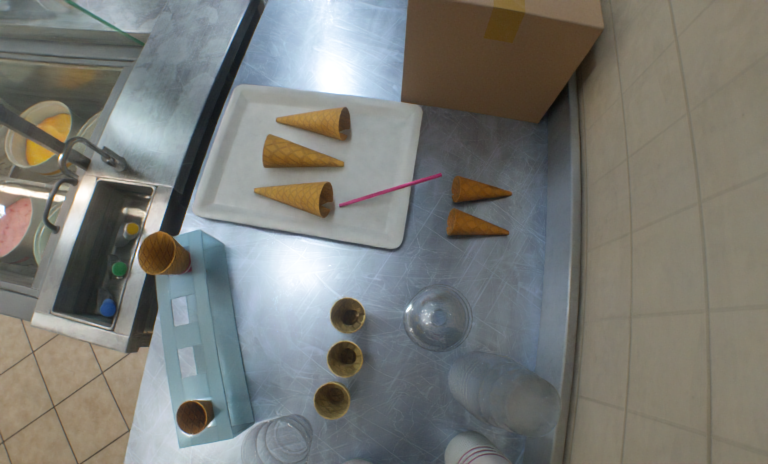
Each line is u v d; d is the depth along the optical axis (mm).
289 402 565
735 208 261
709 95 300
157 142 686
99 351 1437
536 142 683
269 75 724
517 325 596
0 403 1372
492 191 631
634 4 439
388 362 582
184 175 691
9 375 1404
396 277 617
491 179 662
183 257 499
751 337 231
